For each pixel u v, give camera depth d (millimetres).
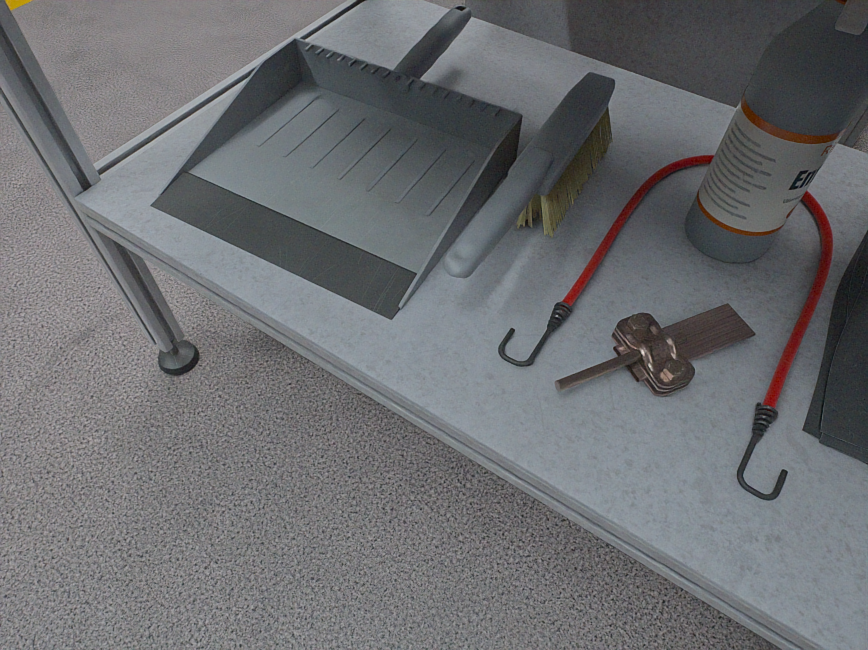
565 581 621
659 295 475
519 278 483
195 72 1144
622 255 499
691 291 478
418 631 591
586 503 376
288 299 467
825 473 390
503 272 486
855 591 349
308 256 489
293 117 594
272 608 602
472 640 587
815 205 527
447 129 582
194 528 646
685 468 391
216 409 730
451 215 518
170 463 689
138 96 1097
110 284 840
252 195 528
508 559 632
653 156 574
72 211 556
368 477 682
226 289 472
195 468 686
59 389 742
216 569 622
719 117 612
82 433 709
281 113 599
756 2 681
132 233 506
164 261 523
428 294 472
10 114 477
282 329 462
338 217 514
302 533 645
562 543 643
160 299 673
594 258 484
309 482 678
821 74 367
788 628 339
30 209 924
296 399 739
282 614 598
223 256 492
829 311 468
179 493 668
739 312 466
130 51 1183
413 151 568
